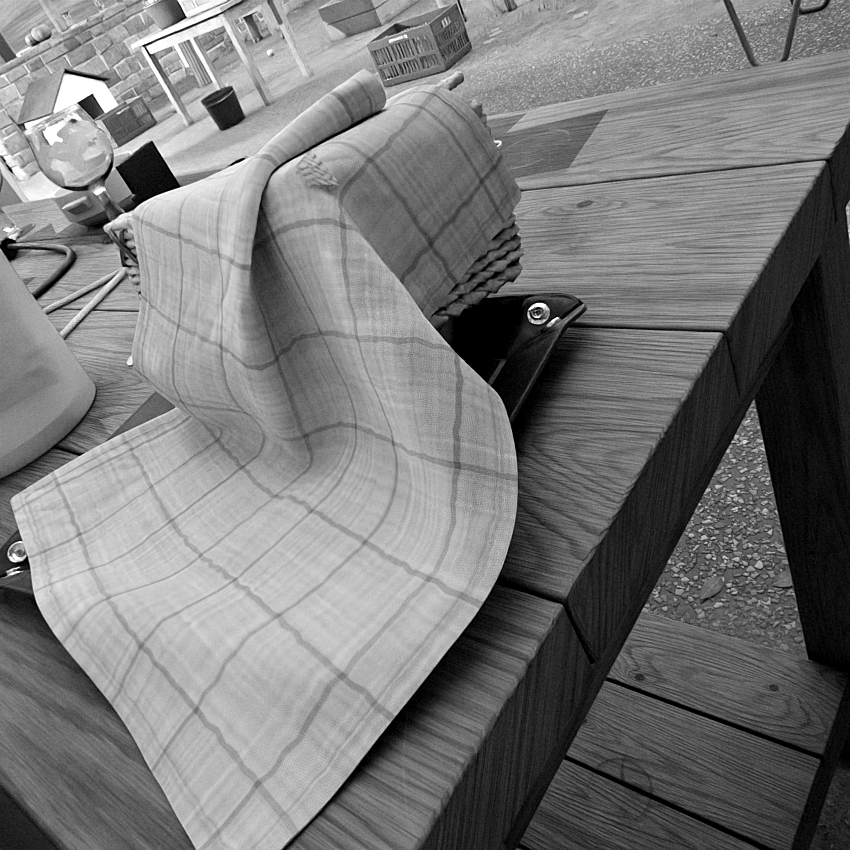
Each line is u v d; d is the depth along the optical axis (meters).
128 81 9.158
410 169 0.361
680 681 0.947
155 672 0.328
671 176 0.519
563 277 0.474
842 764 1.012
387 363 0.314
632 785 0.877
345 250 0.321
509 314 0.436
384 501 0.342
